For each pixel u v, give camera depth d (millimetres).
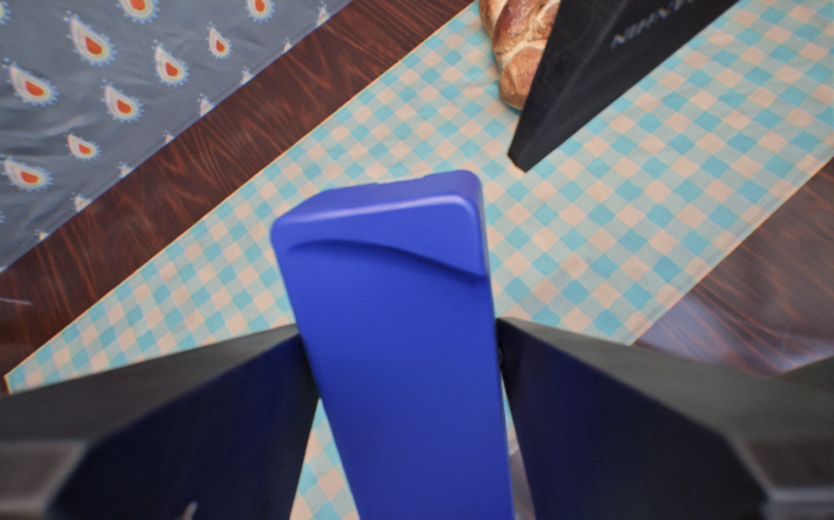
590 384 57
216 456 51
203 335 406
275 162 463
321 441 349
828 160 347
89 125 435
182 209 467
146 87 445
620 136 392
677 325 327
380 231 76
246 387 60
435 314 91
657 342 325
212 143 494
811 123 360
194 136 504
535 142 98
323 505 331
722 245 340
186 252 445
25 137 405
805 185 344
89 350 426
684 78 400
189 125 511
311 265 83
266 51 506
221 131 498
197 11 423
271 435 71
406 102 456
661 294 336
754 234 339
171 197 477
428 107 448
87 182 479
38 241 492
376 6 520
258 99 504
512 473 314
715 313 324
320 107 480
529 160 107
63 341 436
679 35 85
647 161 378
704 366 56
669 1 71
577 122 100
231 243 437
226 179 470
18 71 364
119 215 483
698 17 82
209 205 462
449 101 445
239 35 470
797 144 356
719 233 344
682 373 52
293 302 85
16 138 400
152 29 408
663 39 83
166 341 411
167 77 452
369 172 434
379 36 501
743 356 311
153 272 444
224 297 416
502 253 375
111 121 447
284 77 508
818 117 361
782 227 336
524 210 385
